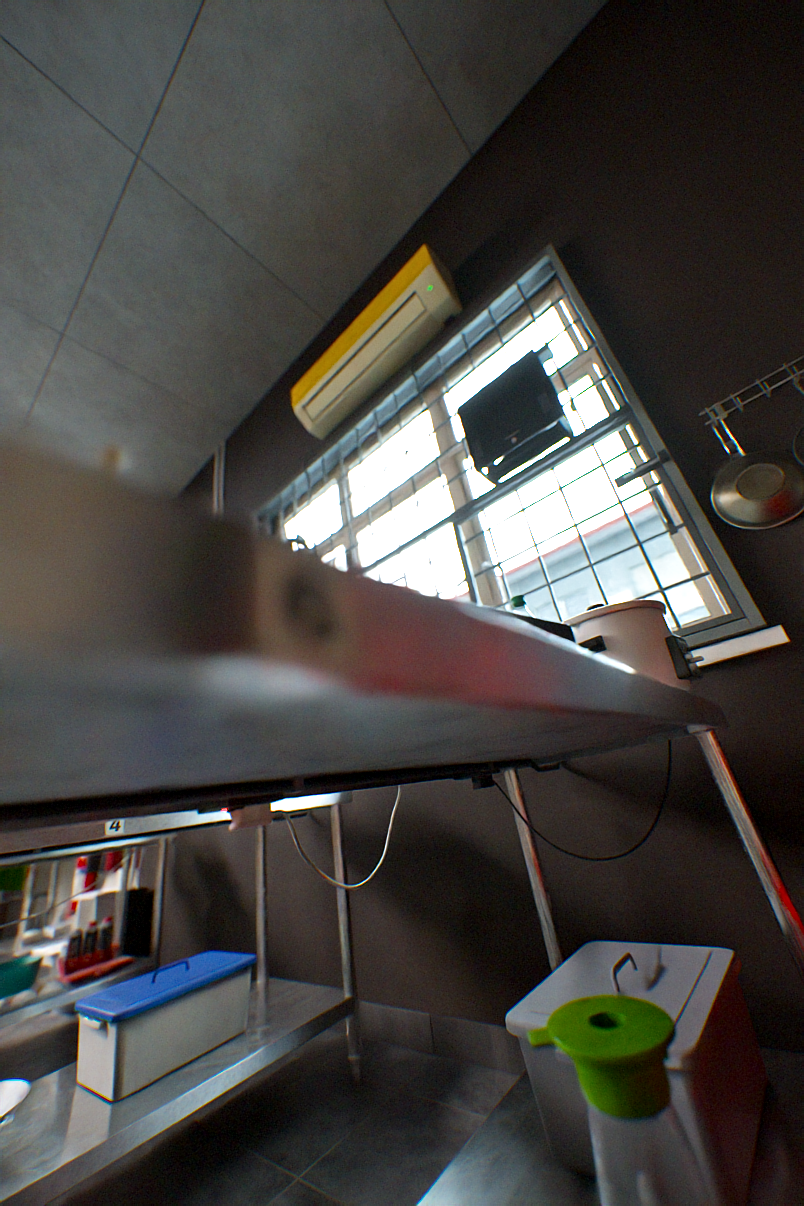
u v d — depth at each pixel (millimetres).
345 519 2481
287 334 3045
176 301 2751
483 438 1591
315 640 143
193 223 2417
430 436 1990
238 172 2259
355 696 244
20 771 285
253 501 3138
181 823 1180
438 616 209
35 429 3398
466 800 1489
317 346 3045
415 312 2117
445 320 2129
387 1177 938
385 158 2299
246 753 363
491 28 1962
